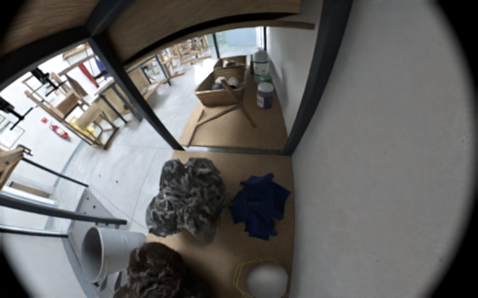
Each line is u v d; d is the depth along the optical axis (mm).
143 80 1533
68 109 610
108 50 143
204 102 652
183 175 277
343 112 146
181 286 137
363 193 93
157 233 214
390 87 52
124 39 147
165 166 272
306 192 287
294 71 371
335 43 99
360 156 108
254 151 679
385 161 66
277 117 541
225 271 222
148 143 893
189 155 493
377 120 78
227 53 2427
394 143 56
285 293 152
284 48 435
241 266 226
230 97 589
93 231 238
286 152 400
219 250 265
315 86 176
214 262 242
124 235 319
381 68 57
